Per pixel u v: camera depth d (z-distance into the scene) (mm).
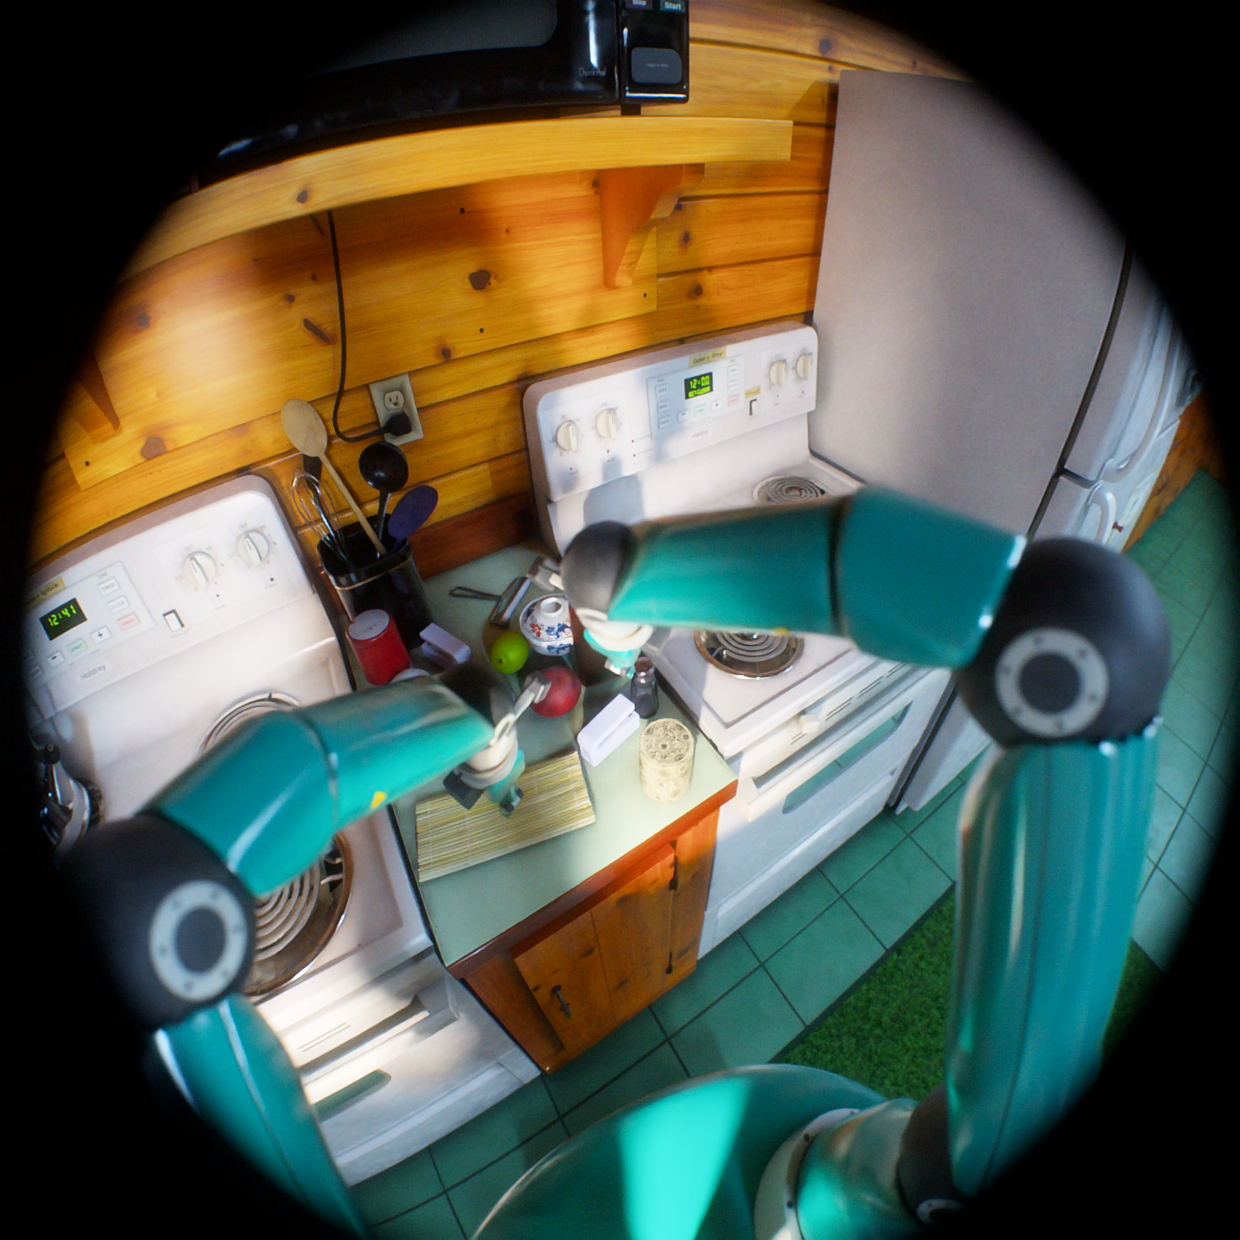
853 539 245
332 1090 596
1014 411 962
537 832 720
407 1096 864
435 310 862
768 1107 466
